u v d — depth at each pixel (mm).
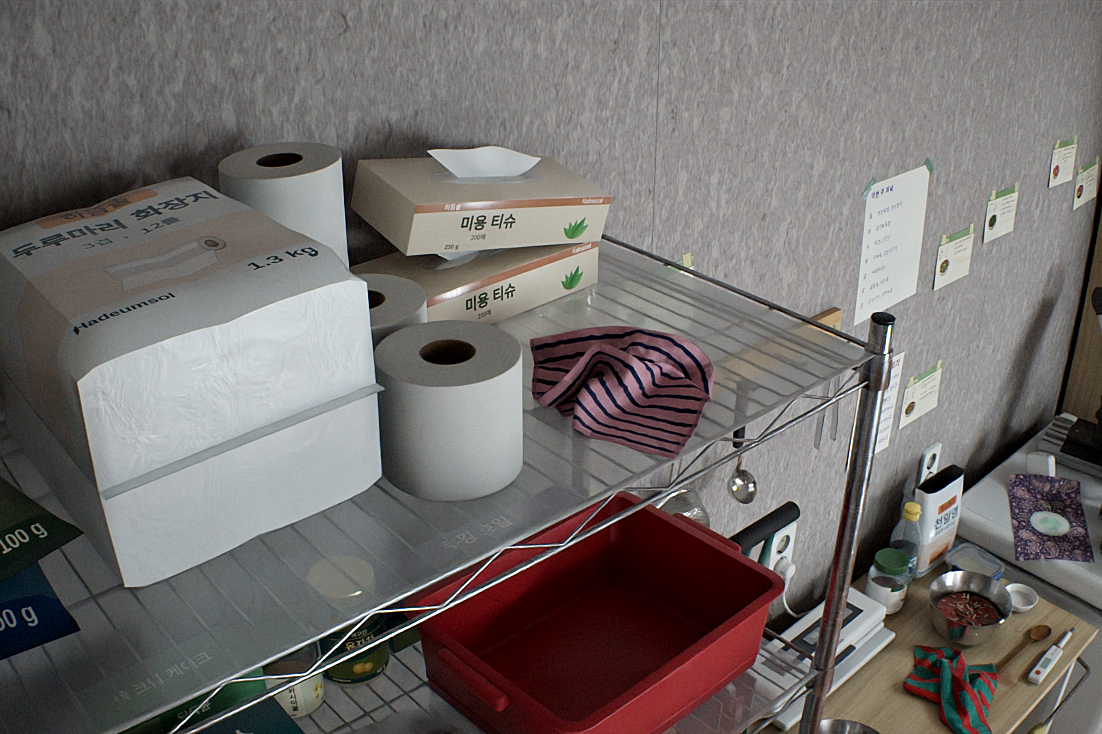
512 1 1205
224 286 715
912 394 2219
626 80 1367
